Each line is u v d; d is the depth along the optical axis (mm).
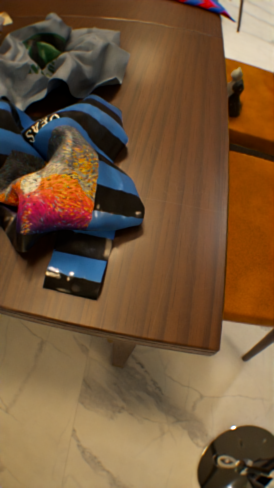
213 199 374
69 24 556
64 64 384
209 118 441
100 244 330
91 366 982
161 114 434
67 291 305
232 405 955
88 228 314
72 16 581
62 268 309
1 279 307
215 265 335
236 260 657
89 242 330
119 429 898
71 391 939
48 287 306
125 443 878
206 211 365
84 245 329
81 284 304
